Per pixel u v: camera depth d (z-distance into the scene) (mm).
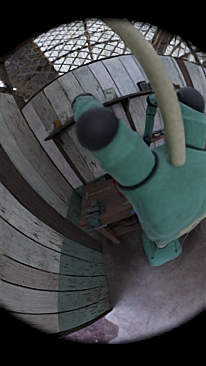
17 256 246
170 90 97
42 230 520
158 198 181
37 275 268
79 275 540
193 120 154
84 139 185
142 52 52
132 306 388
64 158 1020
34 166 700
